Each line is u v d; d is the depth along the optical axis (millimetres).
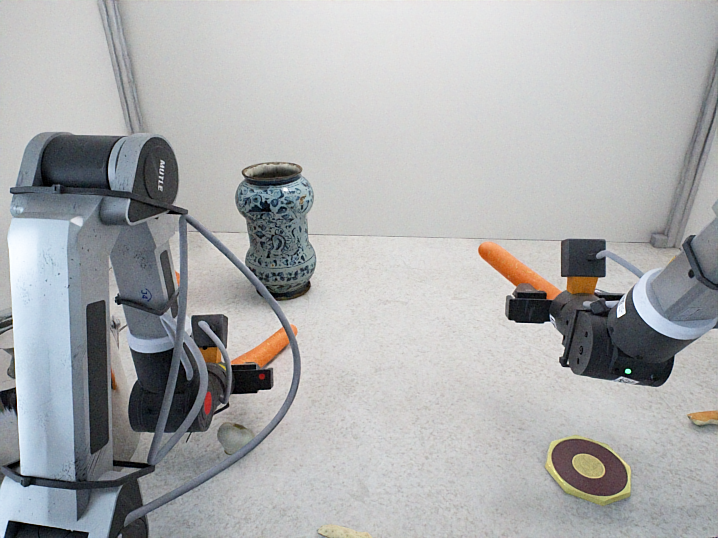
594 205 1208
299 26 1090
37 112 915
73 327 325
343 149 1206
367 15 1067
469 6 1040
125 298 437
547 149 1158
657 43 1038
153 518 575
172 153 392
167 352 454
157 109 1205
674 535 547
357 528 560
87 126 1058
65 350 326
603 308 443
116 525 347
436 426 697
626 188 1182
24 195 351
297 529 560
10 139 855
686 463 634
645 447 658
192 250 1238
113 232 355
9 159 854
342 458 649
